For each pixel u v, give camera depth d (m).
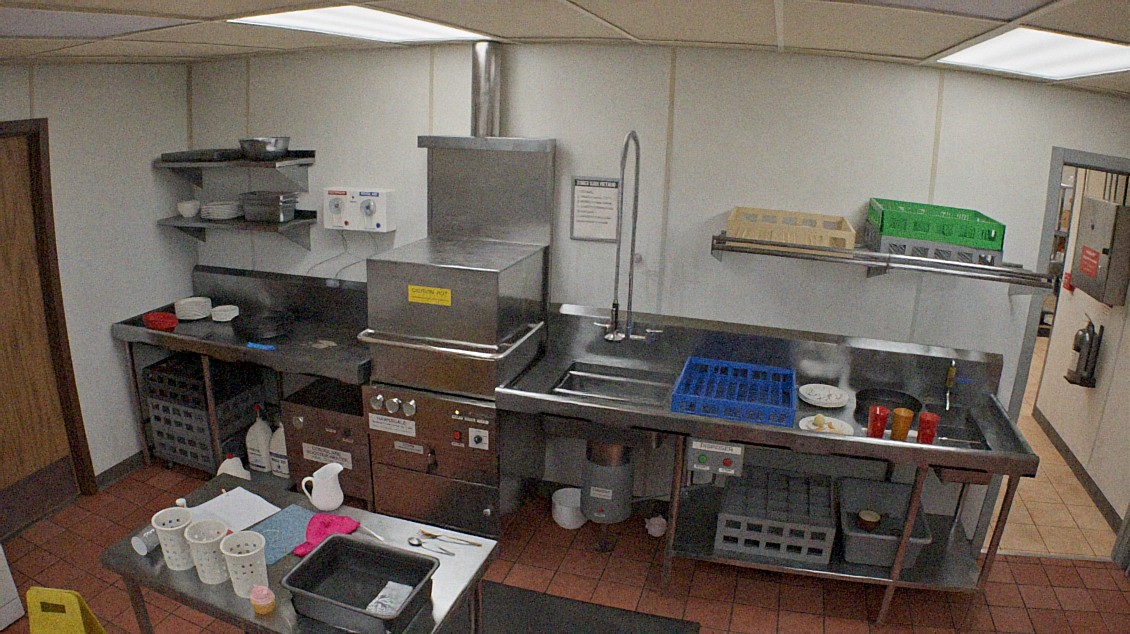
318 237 3.983
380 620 1.500
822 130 3.092
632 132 3.026
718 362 3.362
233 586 1.645
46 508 3.303
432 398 3.138
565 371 3.452
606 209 3.467
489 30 2.867
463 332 3.071
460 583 1.777
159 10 1.891
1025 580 3.130
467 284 3.006
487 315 3.017
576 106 3.382
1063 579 3.098
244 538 1.686
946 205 3.013
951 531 3.132
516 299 3.207
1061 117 2.742
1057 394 4.737
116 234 3.621
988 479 2.613
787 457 3.543
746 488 3.258
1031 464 2.448
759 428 2.733
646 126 3.315
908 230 2.612
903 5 1.608
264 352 3.333
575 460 3.886
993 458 2.489
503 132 3.517
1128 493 3.403
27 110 2.888
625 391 3.552
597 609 3.043
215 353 3.431
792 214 3.192
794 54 3.037
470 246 3.438
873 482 3.274
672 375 3.460
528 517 3.776
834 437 2.657
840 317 3.289
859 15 1.827
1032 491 4.012
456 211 3.617
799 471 3.377
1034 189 2.867
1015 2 1.319
